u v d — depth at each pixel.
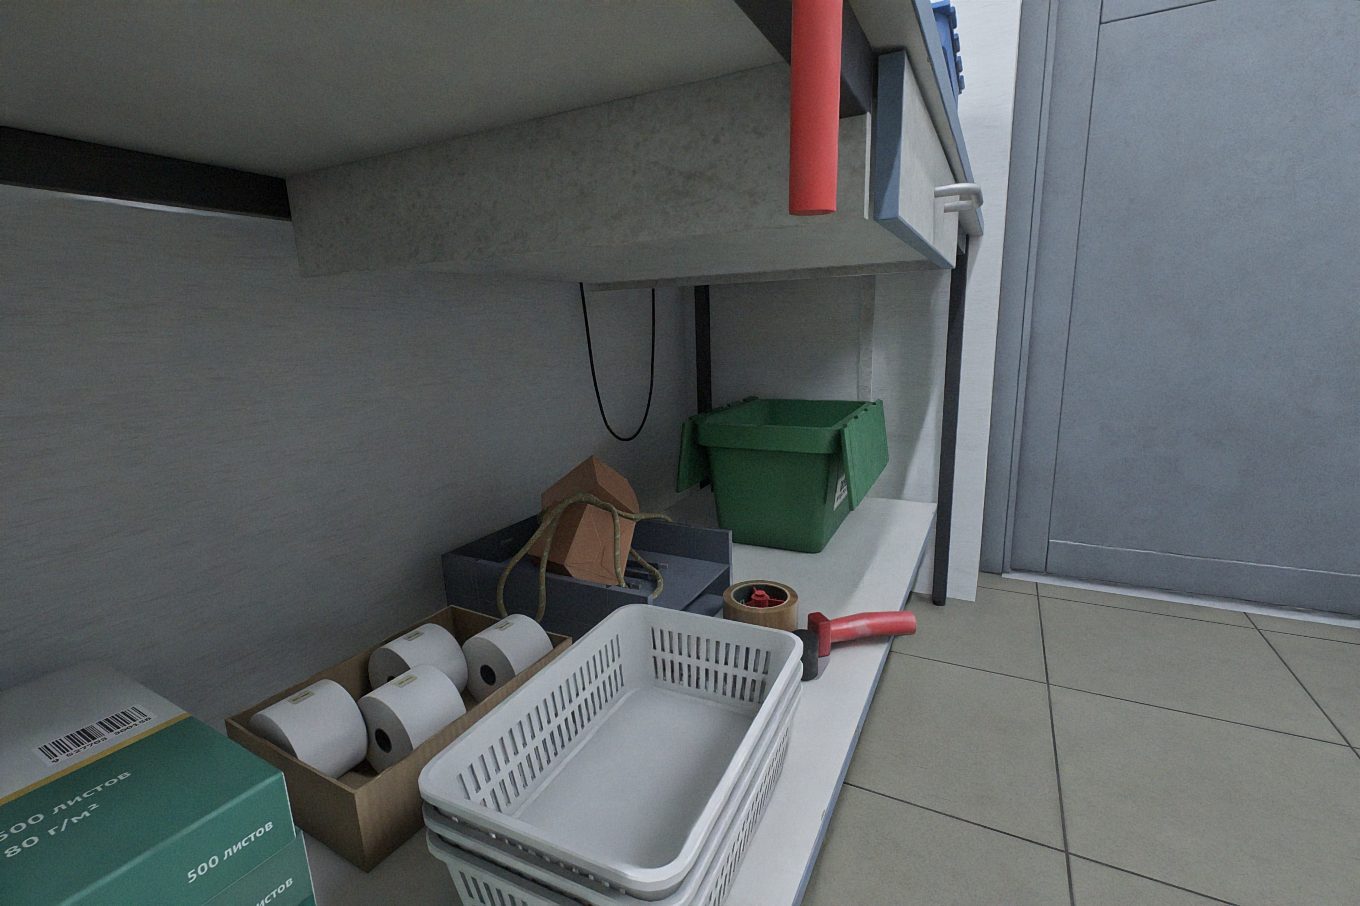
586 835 0.459
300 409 0.751
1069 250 1.385
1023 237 1.406
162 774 0.381
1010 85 1.205
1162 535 1.413
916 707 1.052
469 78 0.400
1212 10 1.202
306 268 0.646
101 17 0.310
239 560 0.702
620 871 0.330
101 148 0.509
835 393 1.487
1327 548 1.285
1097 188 1.340
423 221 0.556
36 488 0.549
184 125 0.471
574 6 0.314
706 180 0.427
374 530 0.853
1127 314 1.361
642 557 0.975
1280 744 0.937
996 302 1.292
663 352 1.544
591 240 0.479
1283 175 1.203
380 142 0.528
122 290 0.592
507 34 0.342
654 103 0.433
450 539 0.975
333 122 0.474
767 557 1.111
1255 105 1.201
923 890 0.716
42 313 0.544
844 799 0.856
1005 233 1.420
